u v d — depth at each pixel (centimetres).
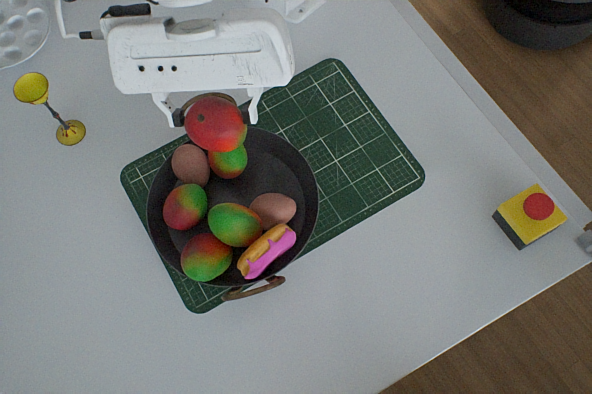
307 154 98.5
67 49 109.7
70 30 111.2
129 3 112.8
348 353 86.3
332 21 108.5
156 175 94.8
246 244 86.7
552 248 90.3
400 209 94.1
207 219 95.0
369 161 97.3
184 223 88.9
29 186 99.7
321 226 93.5
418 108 100.7
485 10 189.9
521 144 97.3
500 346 153.0
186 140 100.9
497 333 154.2
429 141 98.2
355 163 97.3
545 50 184.8
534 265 89.5
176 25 62.4
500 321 155.3
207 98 65.8
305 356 86.5
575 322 154.2
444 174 95.9
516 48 185.8
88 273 93.4
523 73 182.3
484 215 92.9
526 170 95.2
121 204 97.4
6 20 110.9
